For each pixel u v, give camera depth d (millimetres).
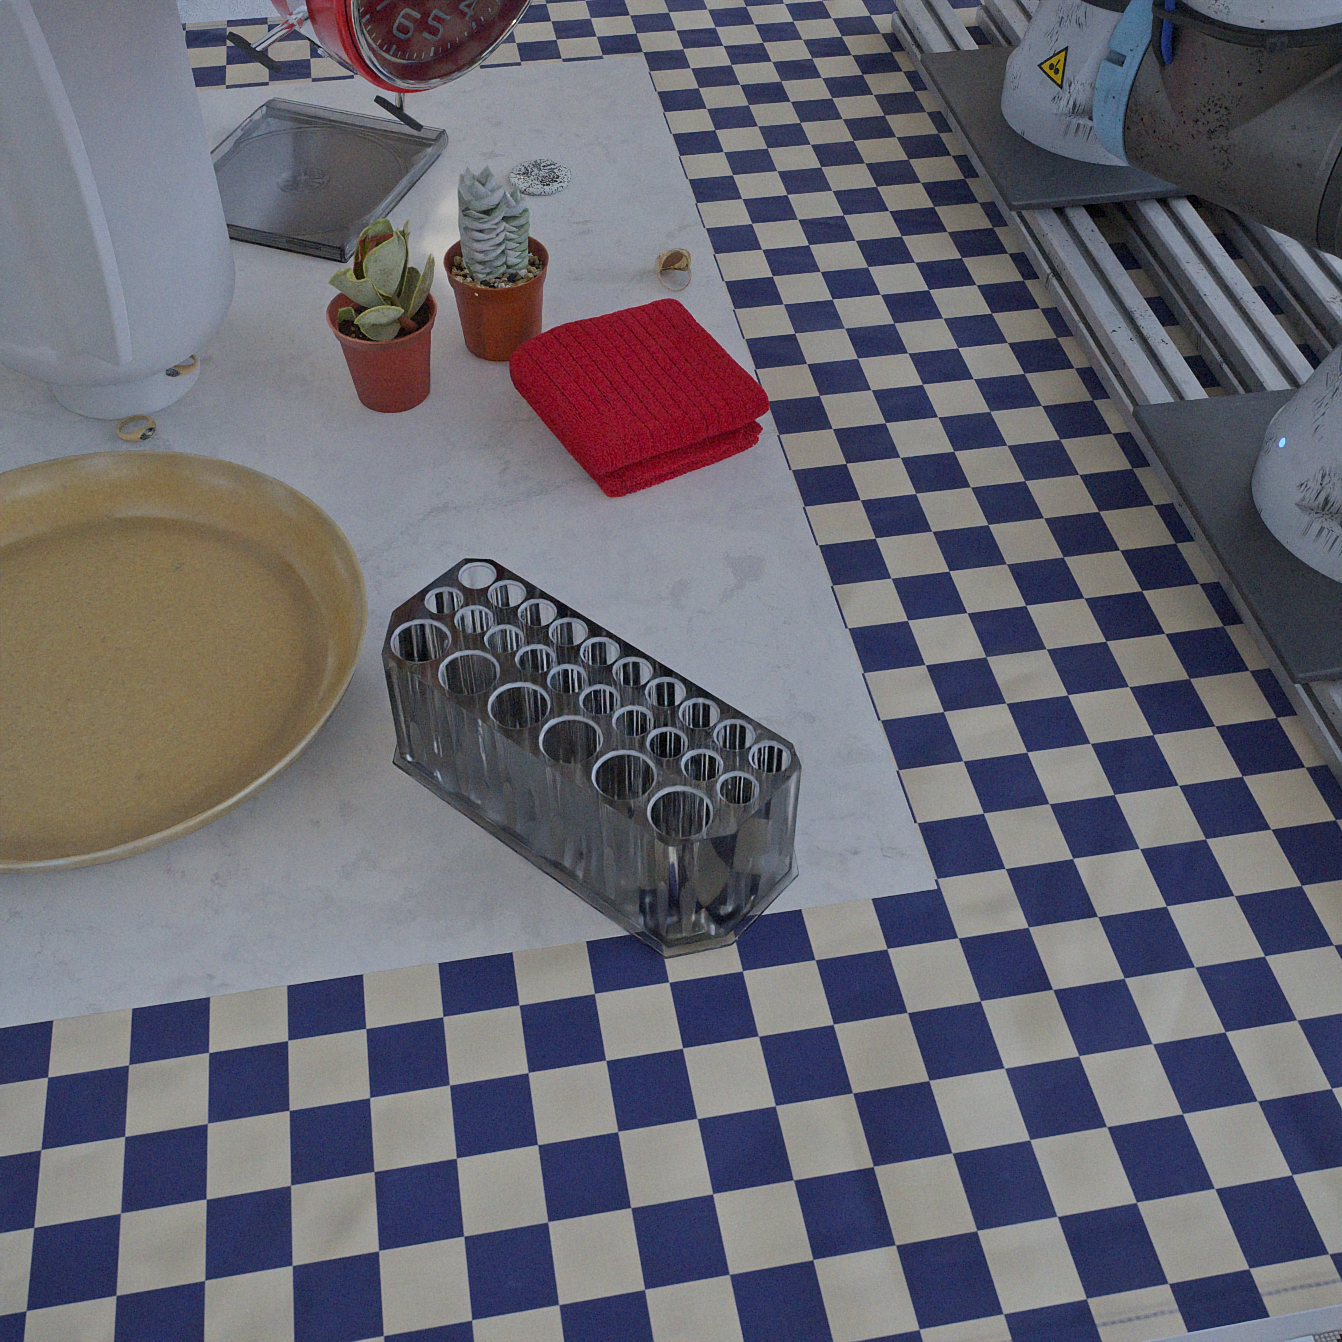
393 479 792
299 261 922
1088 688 701
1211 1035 585
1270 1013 592
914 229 950
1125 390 826
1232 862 638
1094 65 908
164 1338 509
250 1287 520
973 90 991
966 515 778
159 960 603
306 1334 510
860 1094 568
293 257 925
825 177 990
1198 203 972
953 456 808
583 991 596
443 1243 531
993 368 858
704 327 881
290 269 916
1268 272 903
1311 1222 538
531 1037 583
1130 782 666
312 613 719
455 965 603
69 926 613
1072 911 622
